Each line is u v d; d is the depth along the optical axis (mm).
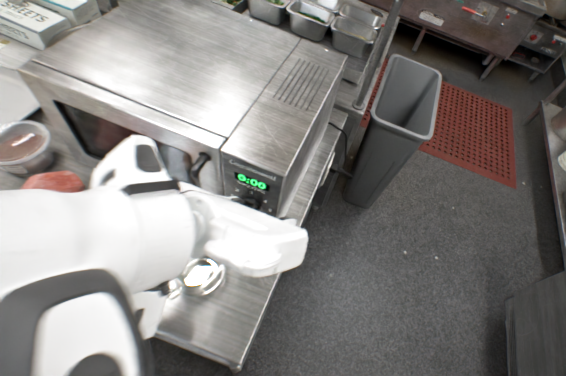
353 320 1579
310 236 1783
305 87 718
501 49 2779
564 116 2366
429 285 1773
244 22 807
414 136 1357
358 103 1153
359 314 1602
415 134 1359
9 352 156
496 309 1780
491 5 2557
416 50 3069
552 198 2387
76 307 181
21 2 978
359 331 1557
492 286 1856
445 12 2696
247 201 663
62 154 819
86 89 584
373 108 1394
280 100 678
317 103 698
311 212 1870
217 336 667
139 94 604
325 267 1701
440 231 1995
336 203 1943
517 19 2575
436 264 1857
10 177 758
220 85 664
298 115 664
